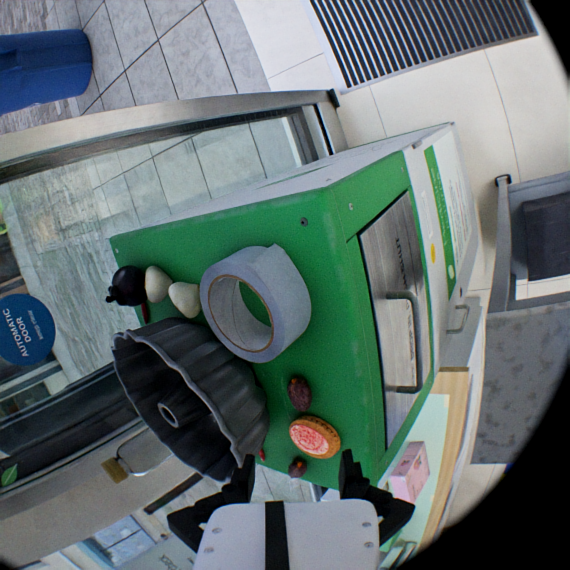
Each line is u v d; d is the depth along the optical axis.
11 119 4.572
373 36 1.064
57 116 3.225
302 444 0.384
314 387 0.362
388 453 0.373
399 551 0.992
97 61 2.426
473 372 0.848
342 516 0.134
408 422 0.421
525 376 0.269
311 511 0.146
